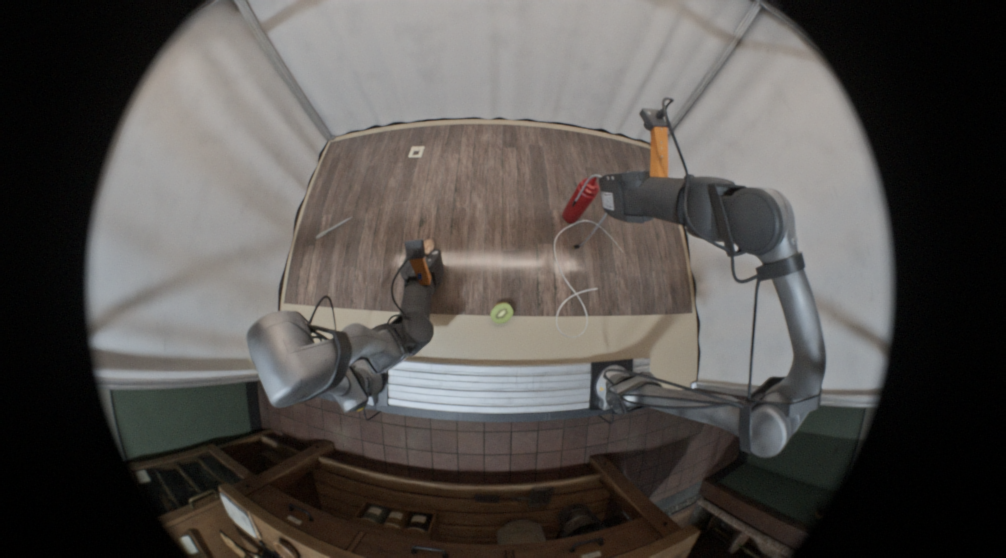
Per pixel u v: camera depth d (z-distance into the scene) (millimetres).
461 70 566
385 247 663
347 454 1120
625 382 445
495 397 544
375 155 741
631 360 555
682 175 662
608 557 363
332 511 845
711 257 557
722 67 288
